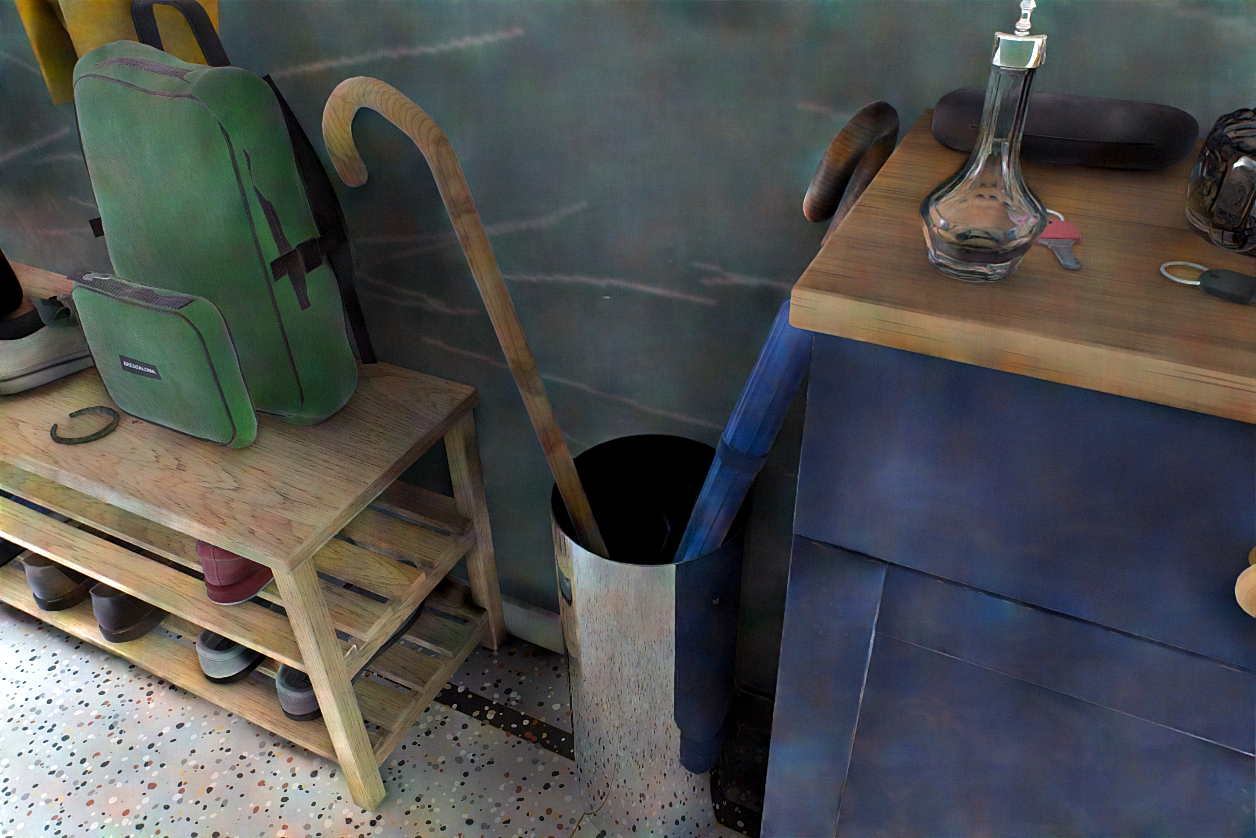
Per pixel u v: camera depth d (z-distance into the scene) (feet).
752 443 2.757
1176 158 1.840
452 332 3.603
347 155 2.531
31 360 3.609
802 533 1.875
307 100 3.291
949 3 2.216
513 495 3.982
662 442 3.208
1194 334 1.378
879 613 1.901
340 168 2.546
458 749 3.990
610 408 3.444
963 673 1.921
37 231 4.531
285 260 2.954
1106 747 1.856
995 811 2.107
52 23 3.119
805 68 2.451
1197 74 2.072
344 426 3.410
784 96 2.516
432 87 3.020
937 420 1.594
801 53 2.434
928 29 2.267
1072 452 1.513
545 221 3.109
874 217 1.756
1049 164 1.965
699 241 2.883
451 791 3.827
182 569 4.289
